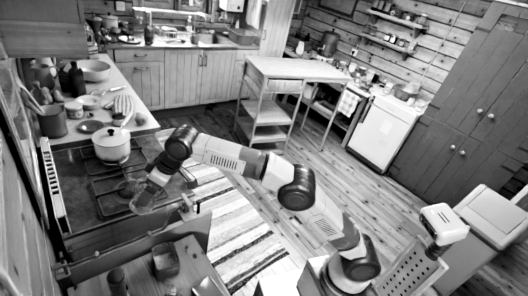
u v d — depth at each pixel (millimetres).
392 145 3028
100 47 2283
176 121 3310
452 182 2711
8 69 966
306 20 4367
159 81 2929
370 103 3125
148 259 1022
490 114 2331
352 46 3840
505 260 2535
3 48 968
